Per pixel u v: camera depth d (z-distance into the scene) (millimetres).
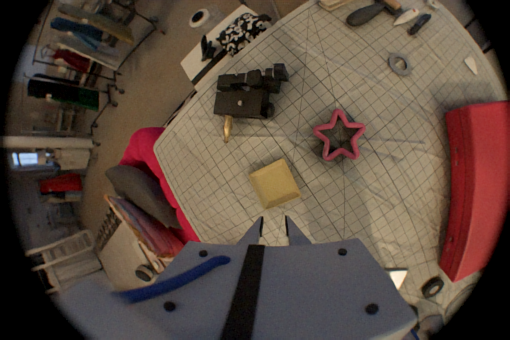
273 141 350
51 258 2017
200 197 420
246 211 373
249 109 319
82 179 3476
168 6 1903
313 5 309
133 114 2045
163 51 1834
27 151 2533
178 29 1751
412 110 245
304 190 328
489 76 125
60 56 965
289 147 339
